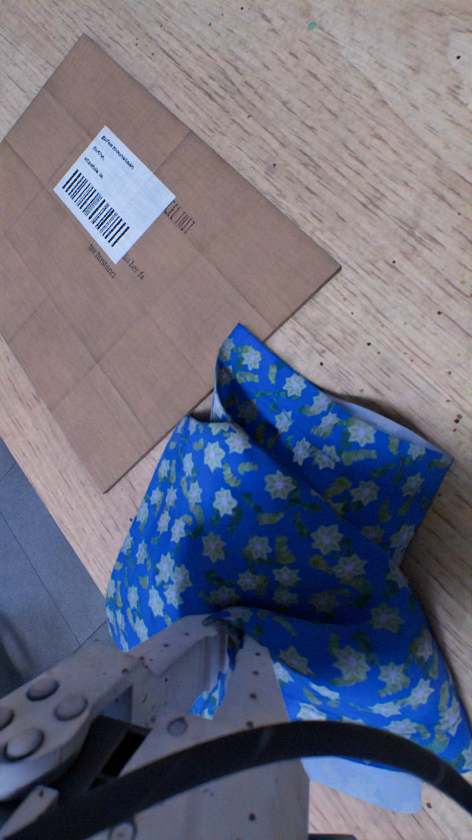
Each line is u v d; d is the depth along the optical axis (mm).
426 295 151
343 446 130
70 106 221
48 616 1099
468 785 58
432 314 150
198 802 60
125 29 218
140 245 195
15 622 1137
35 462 210
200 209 185
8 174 233
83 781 67
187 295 183
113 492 191
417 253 154
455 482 142
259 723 85
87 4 230
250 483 130
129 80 208
